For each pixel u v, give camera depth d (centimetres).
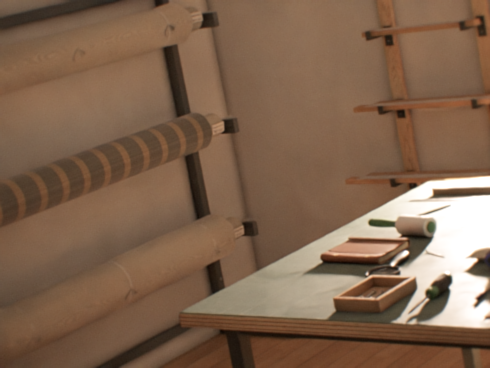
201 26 562.6
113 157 511.2
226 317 311.1
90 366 540.6
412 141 553.0
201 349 584.8
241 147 611.0
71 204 534.6
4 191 470.7
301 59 578.1
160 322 573.1
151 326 568.7
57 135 529.6
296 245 606.9
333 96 573.2
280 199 605.4
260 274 340.0
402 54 547.3
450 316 280.3
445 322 277.2
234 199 613.2
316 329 295.9
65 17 534.4
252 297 321.0
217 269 594.4
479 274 305.7
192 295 589.3
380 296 292.7
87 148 542.1
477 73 529.1
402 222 349.3
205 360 569.2
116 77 555.9
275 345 571.8
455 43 531.4
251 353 323.7
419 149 554.4
